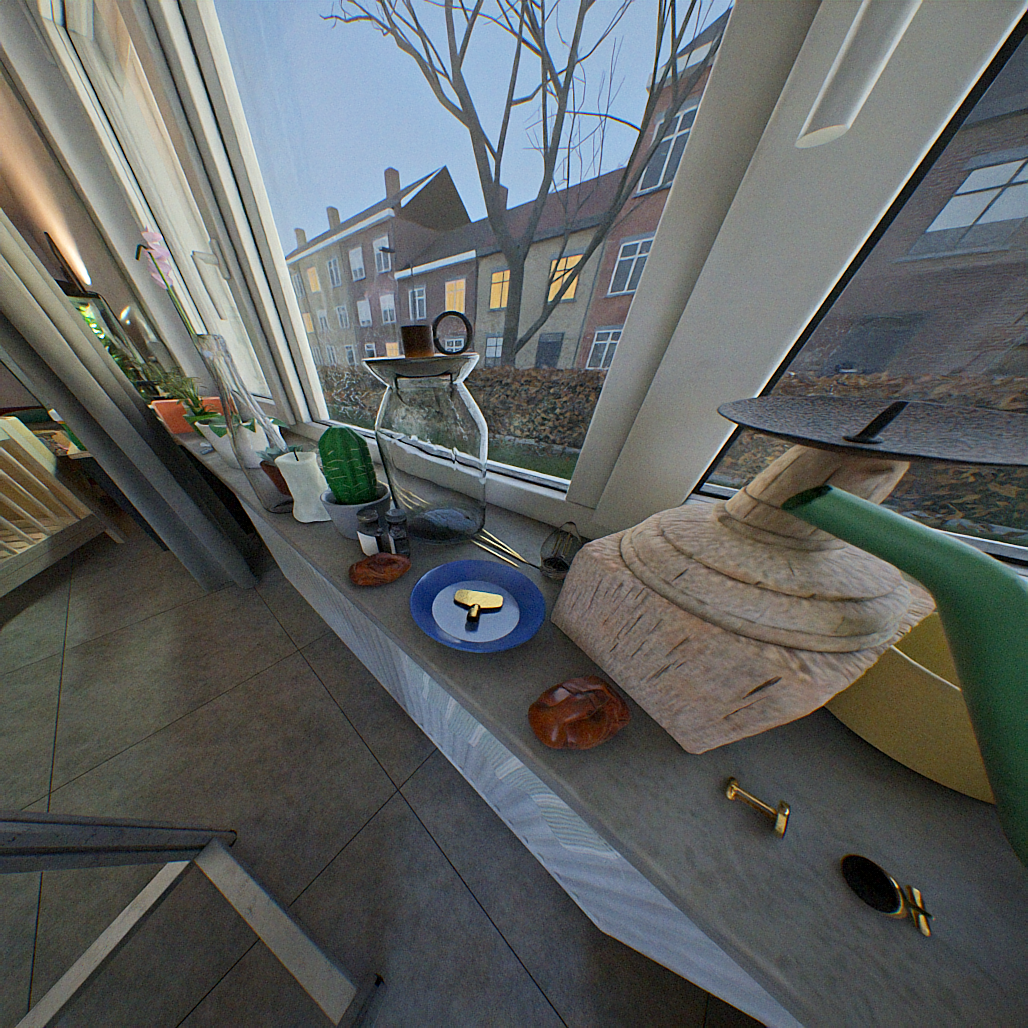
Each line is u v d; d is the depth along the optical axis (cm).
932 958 10.6
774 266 16.0
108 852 41.3
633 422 26.2
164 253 41.6
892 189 13.1
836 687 10.1
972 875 12.3
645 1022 47.5
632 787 14.8
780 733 17.0
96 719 87.1
